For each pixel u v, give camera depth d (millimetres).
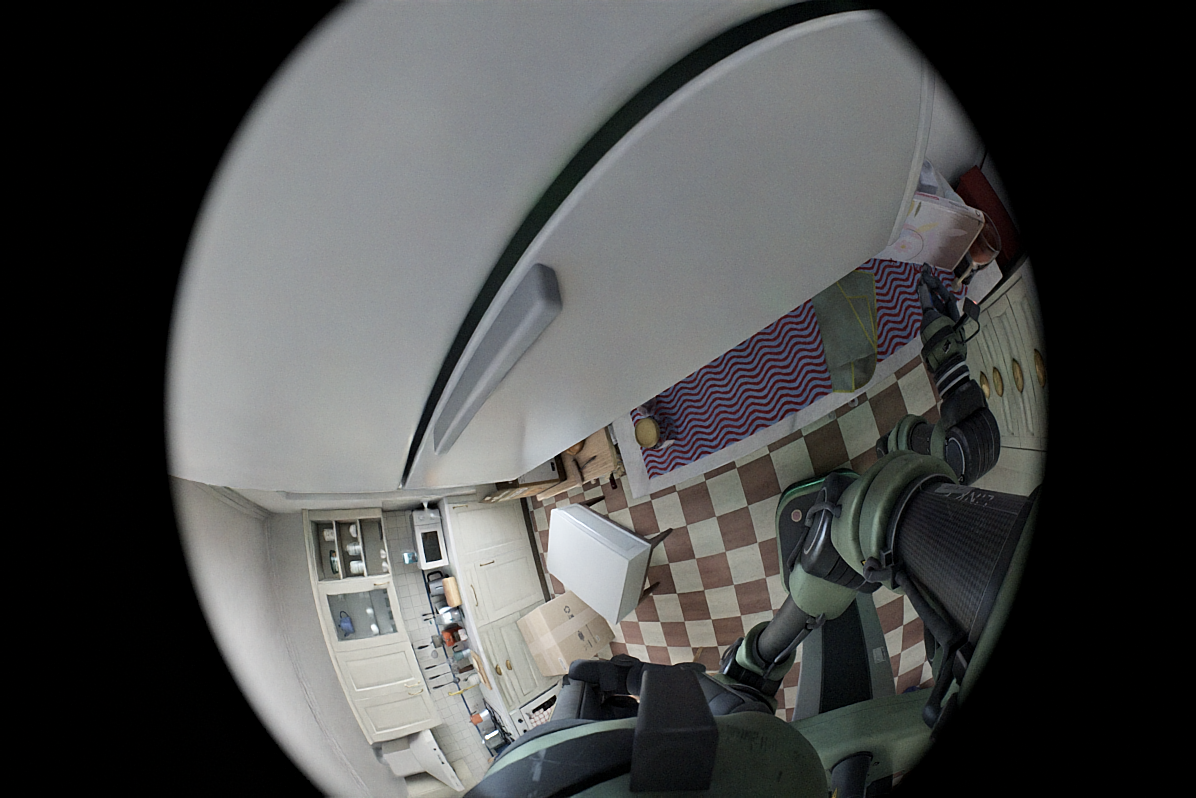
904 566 57
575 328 84
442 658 1571
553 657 1463
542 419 147
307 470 89
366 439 92
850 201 51
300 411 53
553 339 85
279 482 81
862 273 338
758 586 1137
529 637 1658
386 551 1497
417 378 74
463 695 1492
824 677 284
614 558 1193
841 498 160
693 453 596
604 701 91
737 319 111
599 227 52
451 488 1859
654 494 1627
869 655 242
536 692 1610
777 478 1150
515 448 181
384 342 55
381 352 57
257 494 531
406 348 61
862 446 860
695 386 602
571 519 1460
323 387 53
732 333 124
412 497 1606
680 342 116
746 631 1129
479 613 1668
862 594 444
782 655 234
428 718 991
